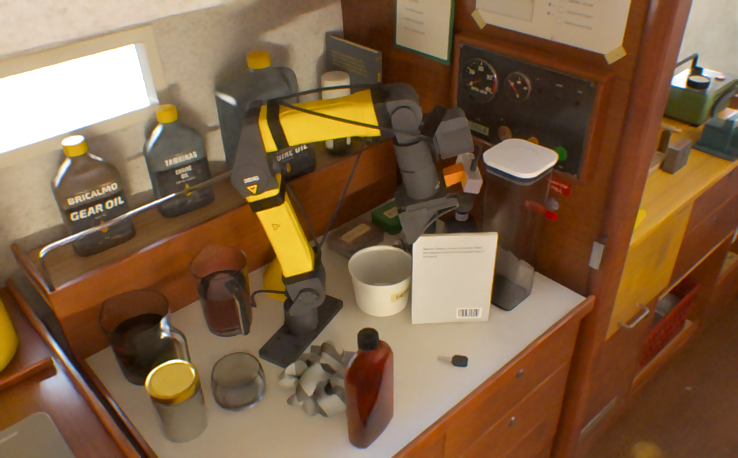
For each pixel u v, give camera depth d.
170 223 1.320
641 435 2.037
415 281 1.192
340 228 1.474
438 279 1.189
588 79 1.085
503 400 1.231
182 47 1.321
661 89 1.044
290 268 1.129
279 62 1.488
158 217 1.340
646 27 1.004
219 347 1.220
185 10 0.540
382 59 1.512
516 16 1.185
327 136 0.988
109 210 1.214
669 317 2.087
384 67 1.518
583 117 1.124
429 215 1.096
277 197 1.038
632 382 2.013
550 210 1.316
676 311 2.116
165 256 1.230
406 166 1.023
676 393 2.168
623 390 1.972
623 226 1.190
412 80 1.465
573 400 1.481
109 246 1.248
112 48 1.224
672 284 1.842
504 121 1.261
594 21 1.075
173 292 1.280
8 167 1.184
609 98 1.107
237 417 1.084
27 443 0.925
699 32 2.657
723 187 1.778
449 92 1.393
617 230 1.199
